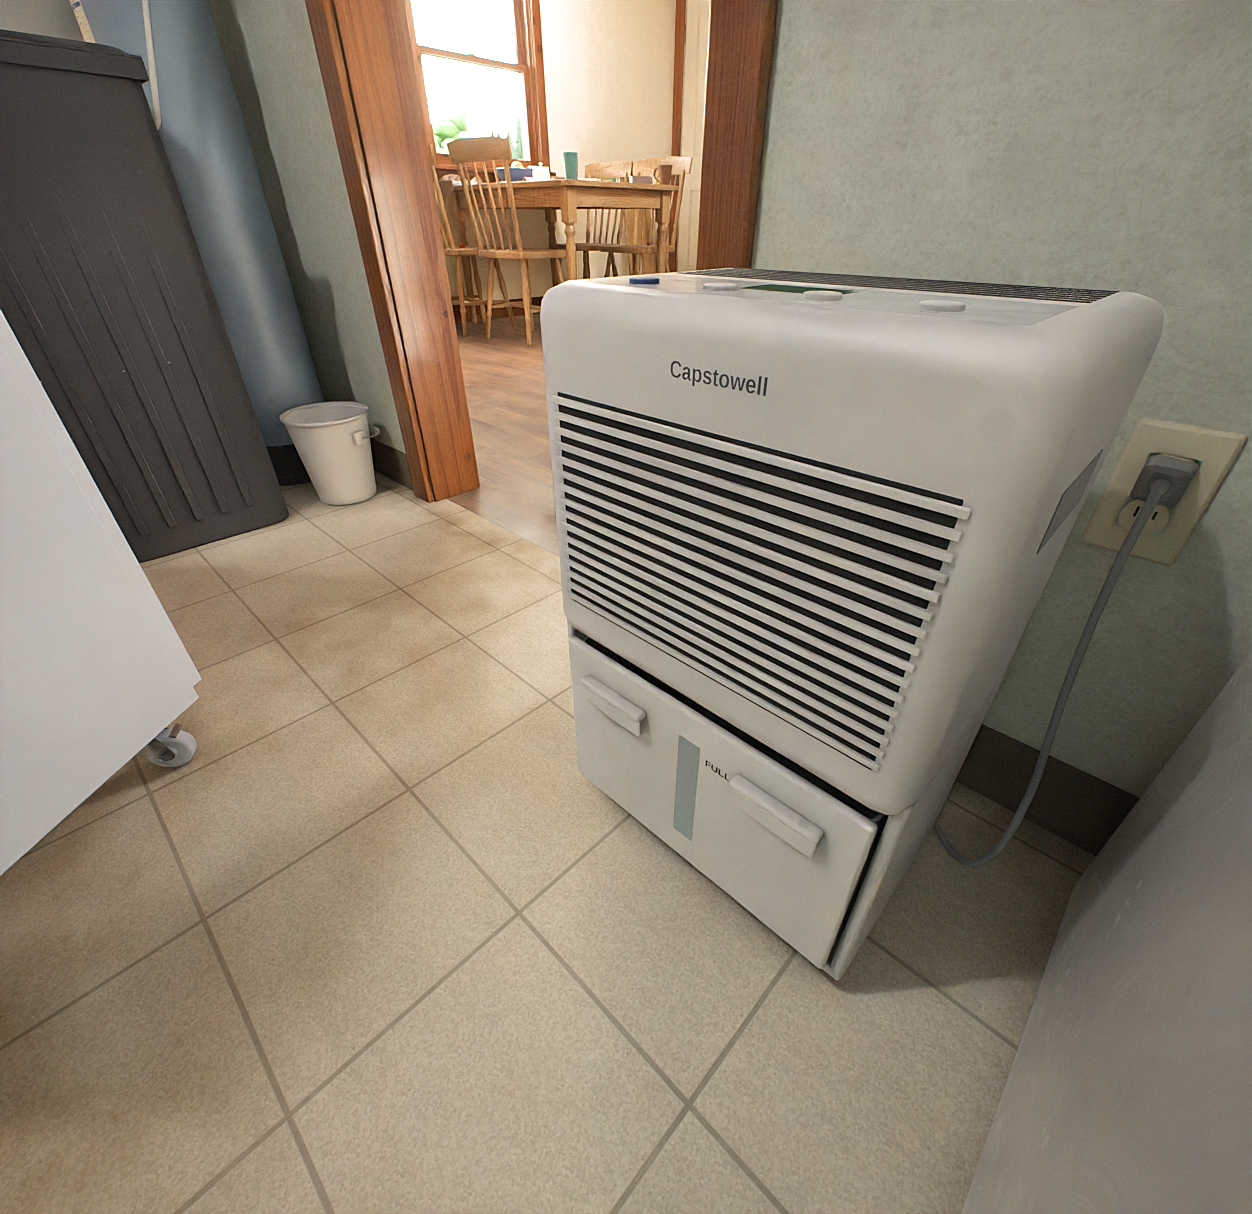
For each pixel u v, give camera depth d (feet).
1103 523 1.724
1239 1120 0.590
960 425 0.845
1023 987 1.787
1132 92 1.364
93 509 2.004
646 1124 1.514
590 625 1.758
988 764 2.304
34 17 3.984
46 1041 1.662
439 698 2.856
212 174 3.977
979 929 1.933
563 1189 1.412
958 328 0.833
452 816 2.292
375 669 3.038
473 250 11.082
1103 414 0.968
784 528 1.128
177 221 3.426
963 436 0.848
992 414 0.812
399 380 4.295
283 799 2.357
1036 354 0.764
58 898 2.011
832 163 1.849
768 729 1.395
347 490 4.695
